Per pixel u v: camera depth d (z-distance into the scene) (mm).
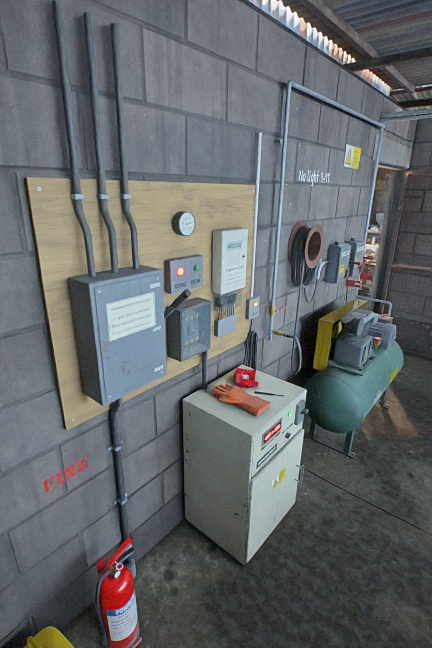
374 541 1970
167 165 1379
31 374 1160
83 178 1135
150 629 1555
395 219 3995
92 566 1592
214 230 1626
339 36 2075
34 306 1114
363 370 2460
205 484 1809
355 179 2830
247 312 2005
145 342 1302
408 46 2184
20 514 1249
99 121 1081
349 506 2191
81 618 1590
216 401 1735
